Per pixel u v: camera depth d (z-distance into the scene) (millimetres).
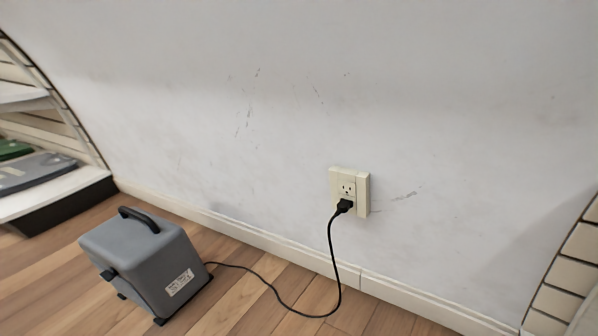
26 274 956
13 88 1037
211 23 533
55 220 1129
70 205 1153
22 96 979
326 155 578
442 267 597
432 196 510
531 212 440
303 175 647
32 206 1068
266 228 866
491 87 371
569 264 446
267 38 493
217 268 886
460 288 606
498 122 391
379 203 582
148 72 713
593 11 306
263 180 734
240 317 748
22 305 867
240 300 789
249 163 722
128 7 617
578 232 412
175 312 770
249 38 511
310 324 715
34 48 924
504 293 556
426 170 487
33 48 927
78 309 824
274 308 760
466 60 368
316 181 637
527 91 356
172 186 1026
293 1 434
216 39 549
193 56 605
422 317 705
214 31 540
